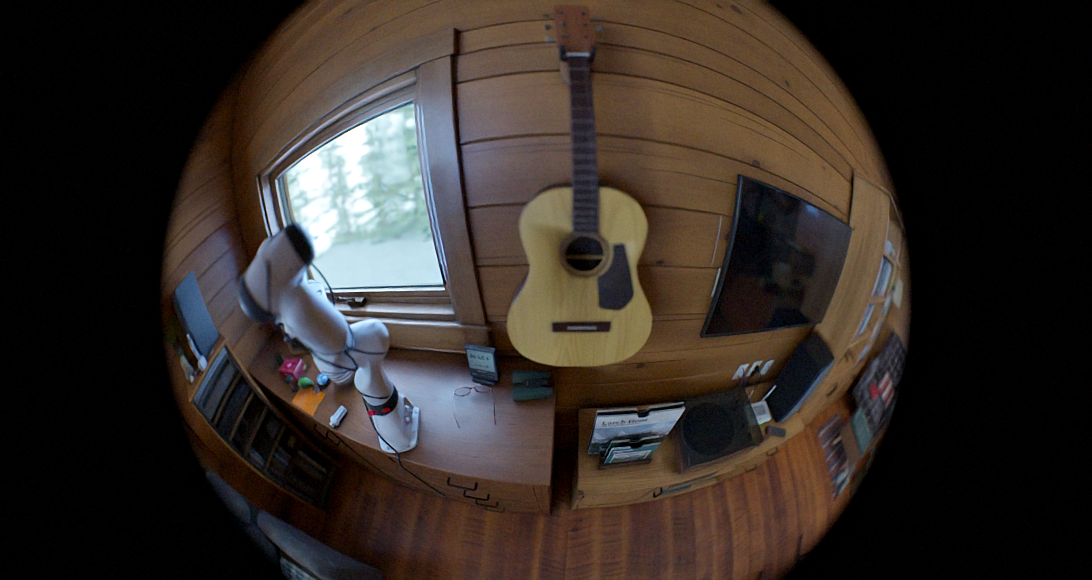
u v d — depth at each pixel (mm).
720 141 477
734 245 564
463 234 702
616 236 535
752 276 606
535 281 609
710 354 917
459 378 893
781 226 493
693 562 551
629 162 568
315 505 702
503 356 991
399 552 722
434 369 929
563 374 1023
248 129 350
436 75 438
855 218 328
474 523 1014
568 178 612
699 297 768
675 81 407
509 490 693
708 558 526
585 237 641
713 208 595
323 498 816
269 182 632
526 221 538
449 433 696
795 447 878
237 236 687
